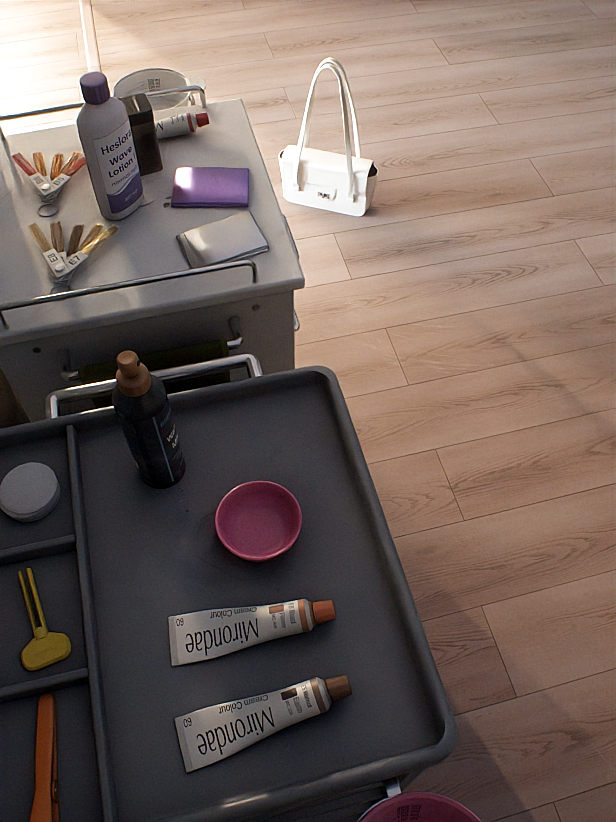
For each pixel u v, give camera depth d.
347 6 2.950
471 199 2.278
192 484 0.720
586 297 2.049
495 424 1.809
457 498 1.694
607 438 1.787
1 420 1.136
